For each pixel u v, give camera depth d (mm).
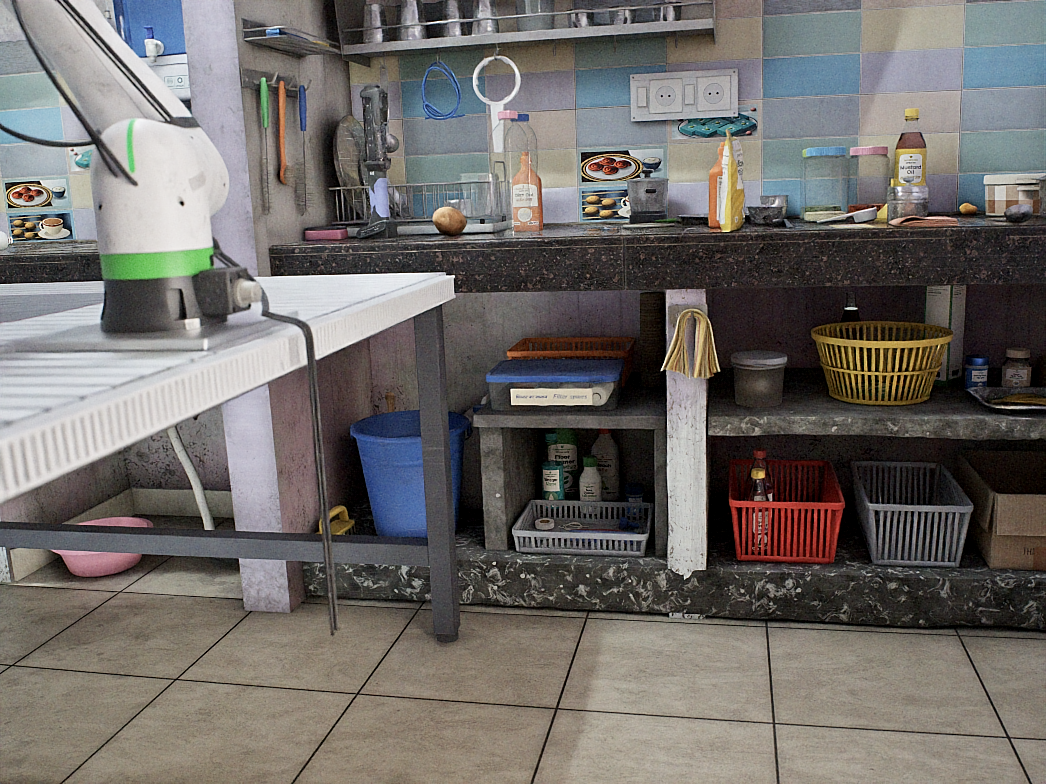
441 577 2098
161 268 1165
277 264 2193
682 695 1869
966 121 2361
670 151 2521
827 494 2367
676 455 2122
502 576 2271
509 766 1661
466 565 2285
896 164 2339
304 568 2373
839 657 1989
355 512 2650
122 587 2501
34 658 2121
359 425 2475
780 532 2360
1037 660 1935
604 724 1780
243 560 2307
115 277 1170
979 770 1587
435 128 2632
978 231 1881
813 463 2434
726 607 2171
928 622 2086
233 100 2069
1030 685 1842
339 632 2199
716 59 2450
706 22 2256
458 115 2470
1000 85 2329
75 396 873
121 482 3035
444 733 1772
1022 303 2433
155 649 2146
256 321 1233
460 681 1958
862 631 2098
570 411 2230
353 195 2406
